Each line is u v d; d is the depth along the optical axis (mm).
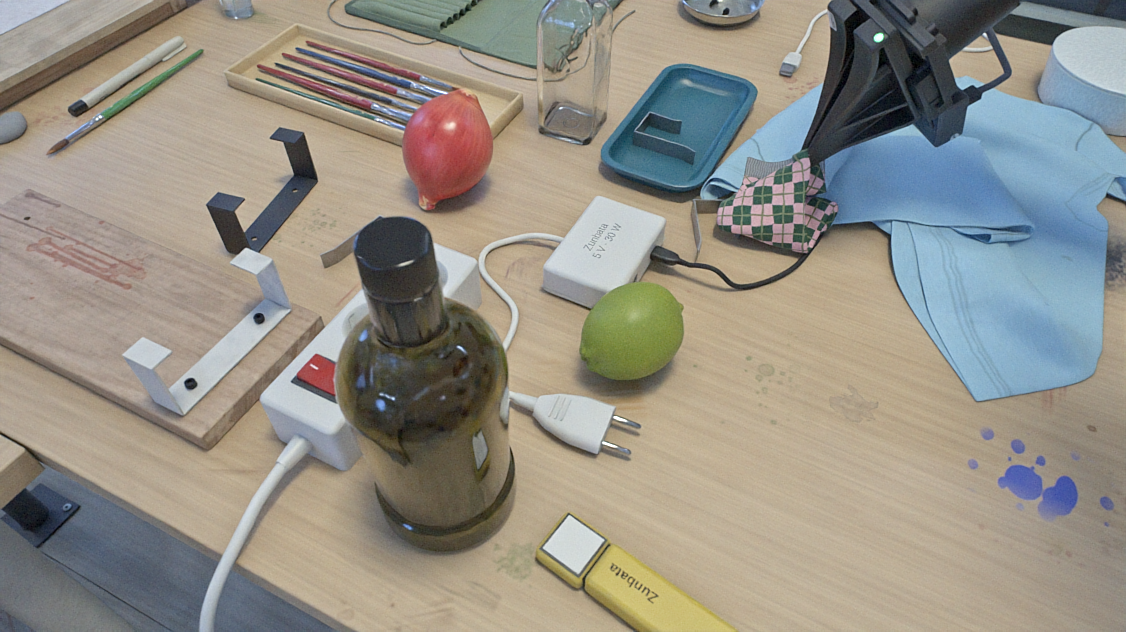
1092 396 496
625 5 831
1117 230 601
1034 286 526
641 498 443
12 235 557
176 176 629
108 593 1145
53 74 712
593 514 436
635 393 492
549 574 413
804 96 687
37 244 551
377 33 784
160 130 669
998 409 488
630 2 835
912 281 558
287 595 411
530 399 472
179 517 432
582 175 638
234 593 1146
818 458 463
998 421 482
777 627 396
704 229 596
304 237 584
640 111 674
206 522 430
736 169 623
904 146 641
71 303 515
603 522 433
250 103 698
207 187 620
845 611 402
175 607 1132
